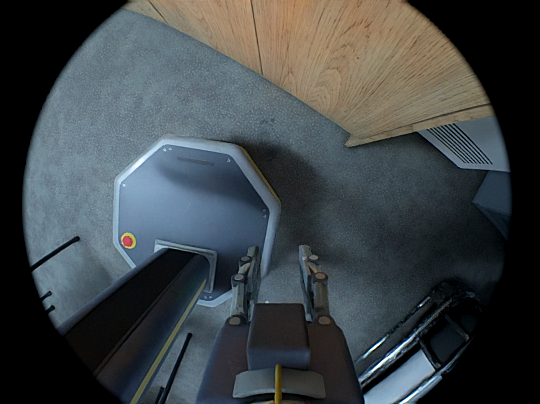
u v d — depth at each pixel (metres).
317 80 0.436
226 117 0.775
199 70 0.747
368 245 0.840
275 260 0.866
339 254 0.852
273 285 0.887
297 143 0.782
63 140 0.810
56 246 0.904
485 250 0.826
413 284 0.865
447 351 0.635
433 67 0.216
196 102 0.768
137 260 0.608
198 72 0.748
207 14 0.405
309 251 0.241
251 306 0.210
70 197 0.855
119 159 0.817
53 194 0.857
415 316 0.893
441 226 0.815
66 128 0.800
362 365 0.951
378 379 0.853
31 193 0.862
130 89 0.766
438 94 0.252
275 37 0.365
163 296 0.378
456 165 0.769
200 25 0.478
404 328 0.906
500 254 0.826
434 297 0.816
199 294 0.511
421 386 0.593
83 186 0.843
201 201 0.568
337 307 0.895
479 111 0.220
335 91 0.435
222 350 0.120
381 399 0.710
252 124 0.776
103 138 0.804
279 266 0.870
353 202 0.812
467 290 0.761
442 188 0.788
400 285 0.867
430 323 0.766
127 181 0.567
